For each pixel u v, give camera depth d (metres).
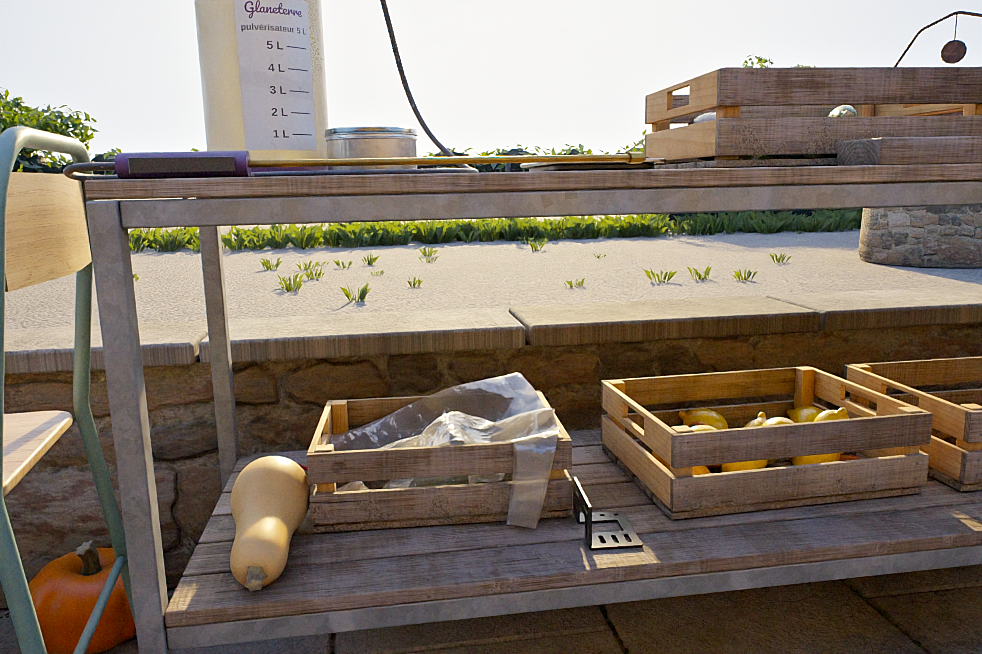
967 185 0.905
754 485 1.050
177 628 0.854
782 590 1.420
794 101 0.976
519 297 5.202
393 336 1.421
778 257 7.474
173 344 1.365
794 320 1.542
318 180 0.787
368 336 1.415
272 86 1.017
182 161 0.781
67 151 0.945
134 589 0.832
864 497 1.095
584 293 5.326
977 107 1.016
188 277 6.823
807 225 10.785
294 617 0.872
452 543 0.994
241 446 1.450
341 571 0.927
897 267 6.453
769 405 1.364
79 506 1.405
